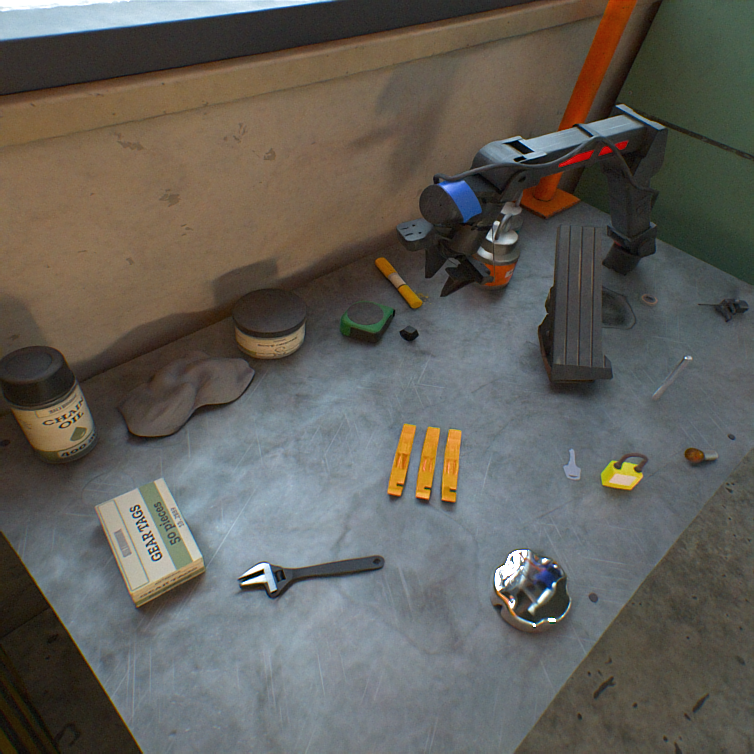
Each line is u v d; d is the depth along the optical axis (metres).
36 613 1.363
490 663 0.719
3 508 0.784
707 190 1.498
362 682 0.691
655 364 1.104
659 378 1.079
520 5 1.091
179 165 0.842
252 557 0.770
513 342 1.100
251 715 0.660
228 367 0.957
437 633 0.734
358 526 0.814
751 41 1.294
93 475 0.826
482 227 0.919
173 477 0.835
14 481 0.810
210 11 0.736
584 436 0.966
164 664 0.683
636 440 0.973
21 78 0.637
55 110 0.655
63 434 0.790
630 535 0.854
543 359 1.070
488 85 1.205
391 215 1.273
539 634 0.747
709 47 1.349
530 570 0.771
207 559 0.763
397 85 1.029
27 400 0.725
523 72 1.259
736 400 1.064
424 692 0.691
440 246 0.941
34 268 0.801
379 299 1.142
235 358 0.996
